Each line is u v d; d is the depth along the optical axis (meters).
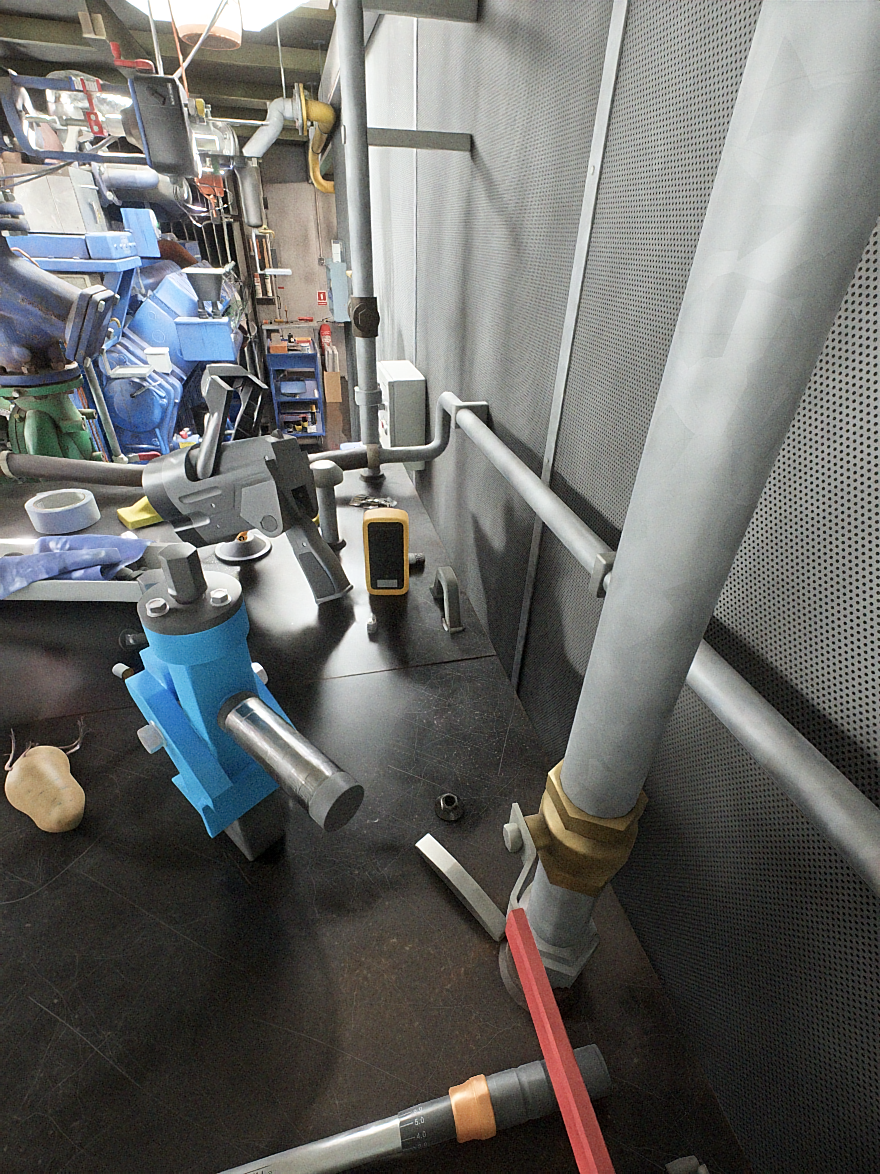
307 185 6.540
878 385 0.323
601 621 0.232
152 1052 0.379
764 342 0.148
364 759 0.588
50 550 0.855
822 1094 0.425
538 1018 0.234
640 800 0.286
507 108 0.787
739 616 0.448
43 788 0.500
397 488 1.212
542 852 0.326
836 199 0.130
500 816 0.534
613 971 0.425
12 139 1.025
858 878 0.371
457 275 1.106
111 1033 0.388
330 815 0.314
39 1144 0.343
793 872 0.425
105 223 2.119
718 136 0.420
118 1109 0.355
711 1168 0.340
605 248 0.581
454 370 1.203
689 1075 0.376
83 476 1.111
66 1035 0.387
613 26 0.527
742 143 0.136
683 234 0.466
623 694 0.230
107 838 0.508
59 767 0.526
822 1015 0.415
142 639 0.712
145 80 1.006
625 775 0.256
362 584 0.879
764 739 0.358
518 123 0.757
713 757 0.499
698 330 0.157
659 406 0.178
